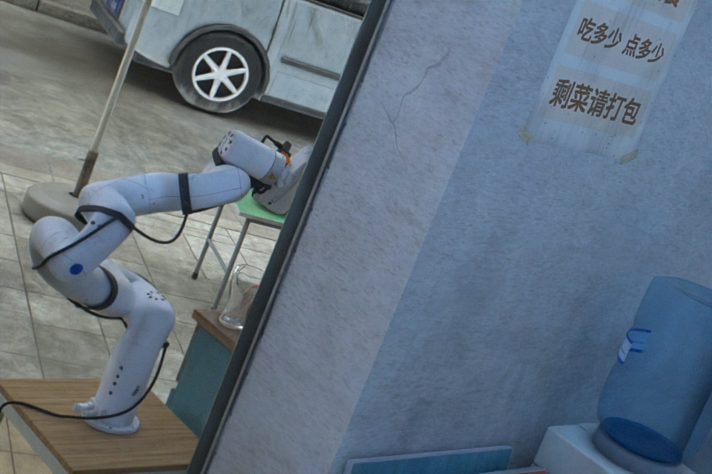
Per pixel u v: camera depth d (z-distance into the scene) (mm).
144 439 2738
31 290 4778
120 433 2713
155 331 2677
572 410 3043
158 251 5781
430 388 2576
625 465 2815
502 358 2725
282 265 2581
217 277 5768
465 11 2365
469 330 2591
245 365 2614
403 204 2405
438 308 2483
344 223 2495
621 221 2846
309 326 2522
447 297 2490
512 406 2836
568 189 2640
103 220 2419
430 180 2371
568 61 2456
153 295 2701
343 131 2526
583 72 2506
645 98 2707
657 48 2661
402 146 2424
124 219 2426
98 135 5579
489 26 2325
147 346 2686
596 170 2686
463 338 2588
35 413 2654
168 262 5694
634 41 2590
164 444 2753
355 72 2560
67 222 2498
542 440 2895
